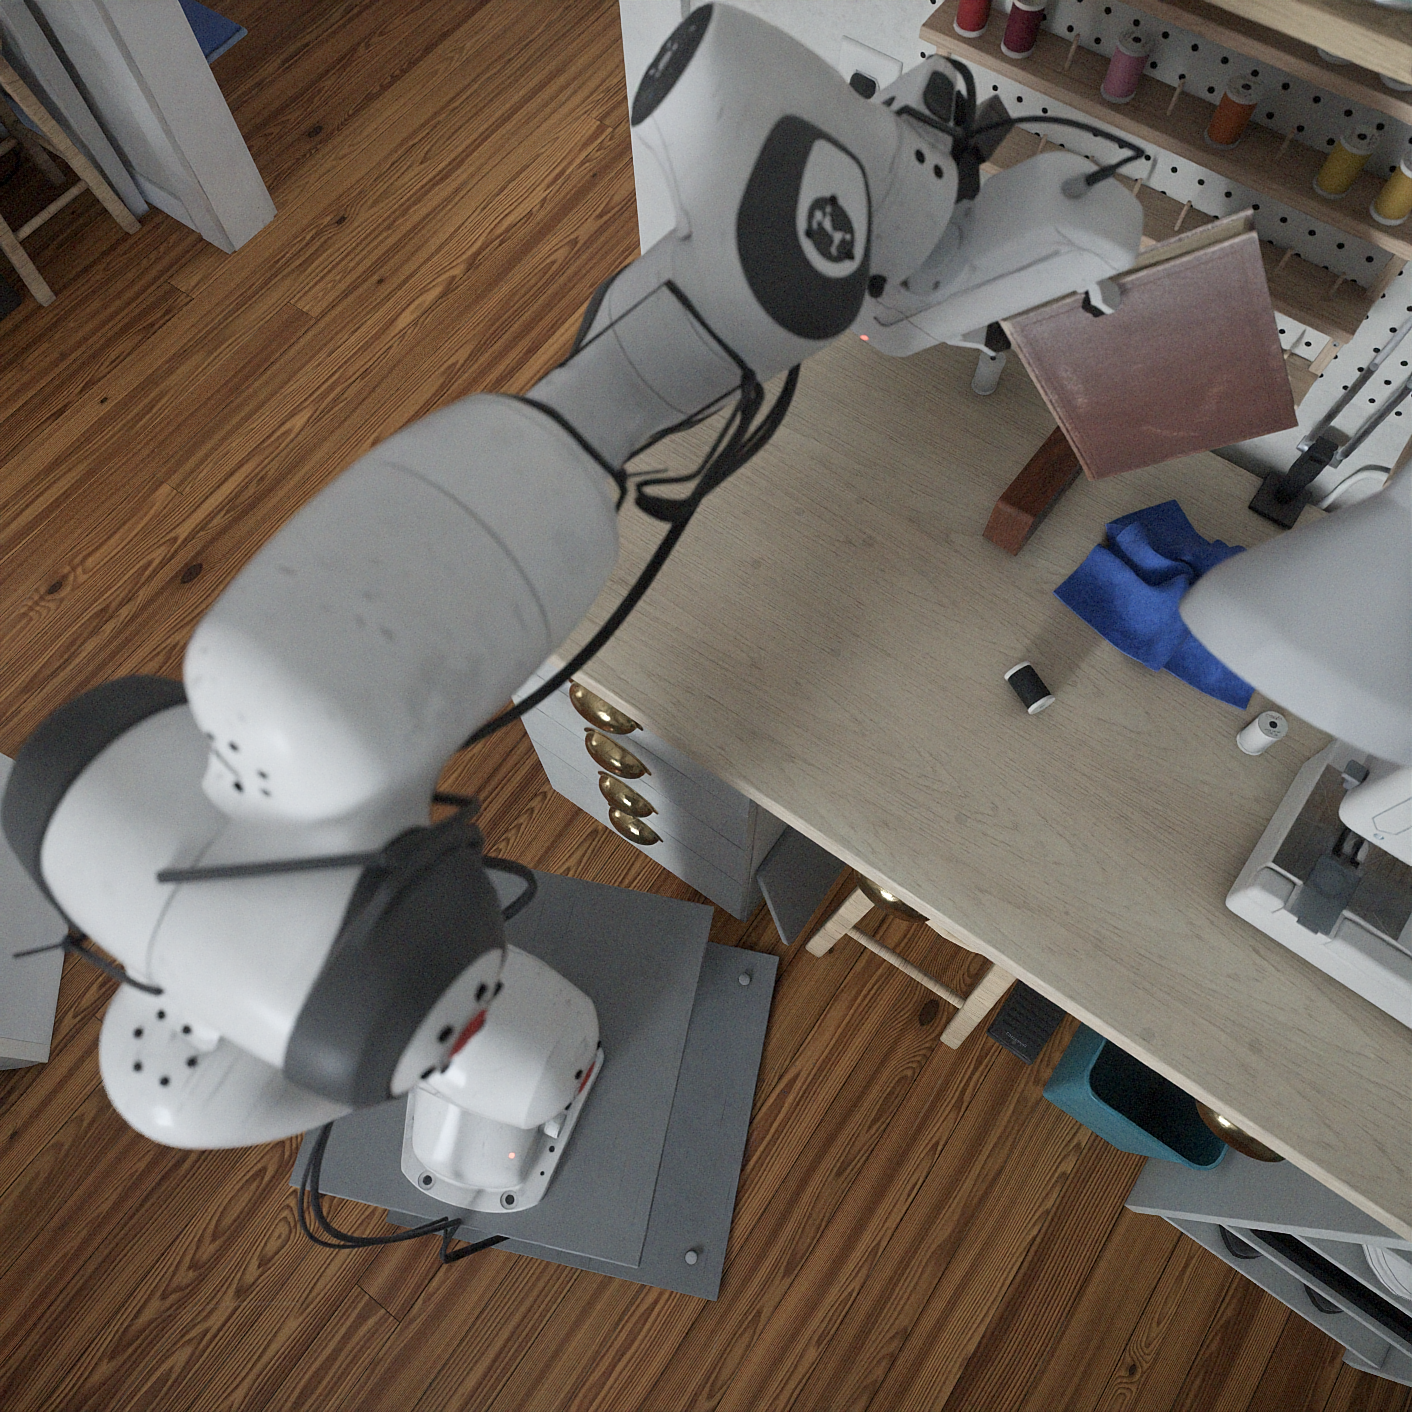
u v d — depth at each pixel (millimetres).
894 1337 1593
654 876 1863
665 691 1059
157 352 2315
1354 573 480
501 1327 1605
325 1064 393
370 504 391
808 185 525
